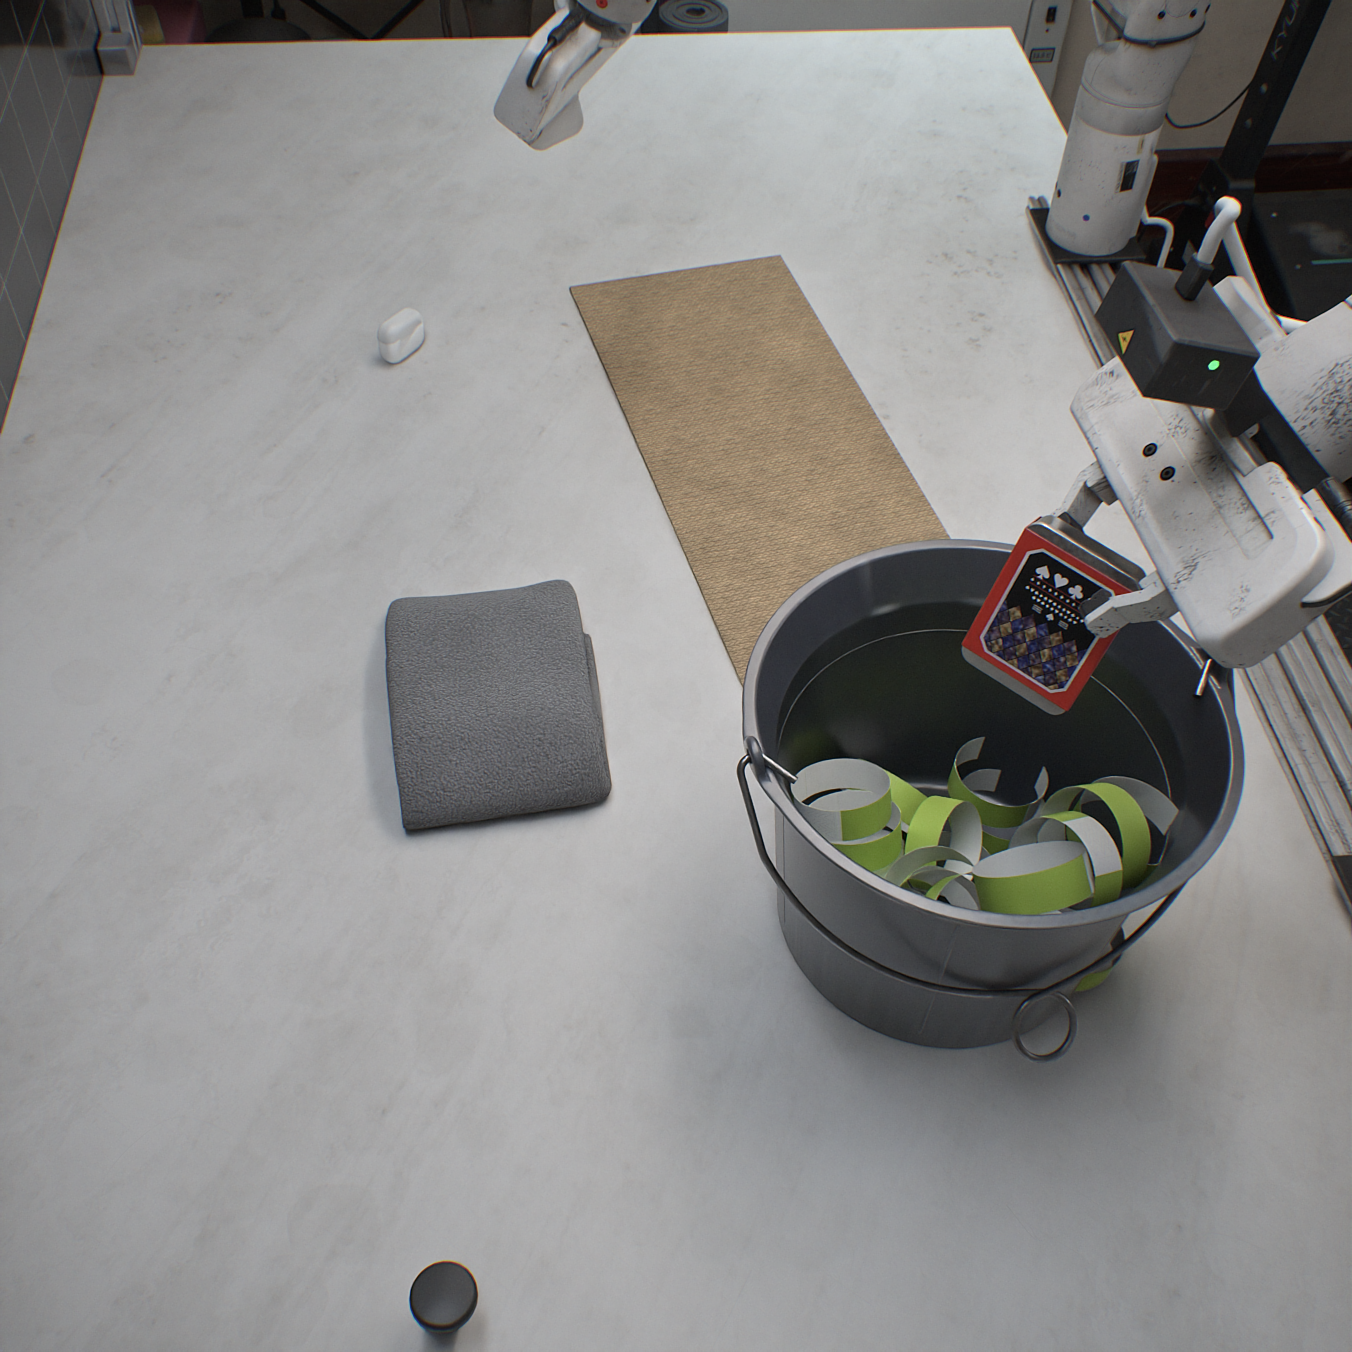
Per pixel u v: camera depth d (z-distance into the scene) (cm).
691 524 136.3
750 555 133.9
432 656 118.8
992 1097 101.2
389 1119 98.8
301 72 188.5
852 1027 104.3
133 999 103.9
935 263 165.5
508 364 151.3
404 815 111.9
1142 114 150.5
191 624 126.9
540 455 142.4
